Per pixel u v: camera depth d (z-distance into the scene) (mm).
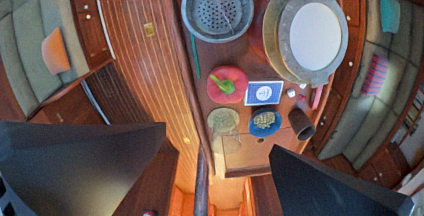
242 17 218
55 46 396
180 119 1379
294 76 193
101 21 761
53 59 426
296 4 115
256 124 374
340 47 138
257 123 364
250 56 271
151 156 64
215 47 263
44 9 267
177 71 1071
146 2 732
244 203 2459
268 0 133
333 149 1084
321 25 127
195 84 314
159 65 1038
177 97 1220
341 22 114
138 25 833
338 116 902
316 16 121
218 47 262
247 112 361
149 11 776
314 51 152
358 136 898
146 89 1172
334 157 1176
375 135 661
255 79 293
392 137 429
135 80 1116
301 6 116
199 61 281
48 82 526
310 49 151
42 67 449
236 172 566
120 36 869
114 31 837
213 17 225
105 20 767
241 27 200
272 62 183
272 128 360
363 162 789
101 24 769
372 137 709
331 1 100
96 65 780
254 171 553
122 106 1298
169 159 1650
